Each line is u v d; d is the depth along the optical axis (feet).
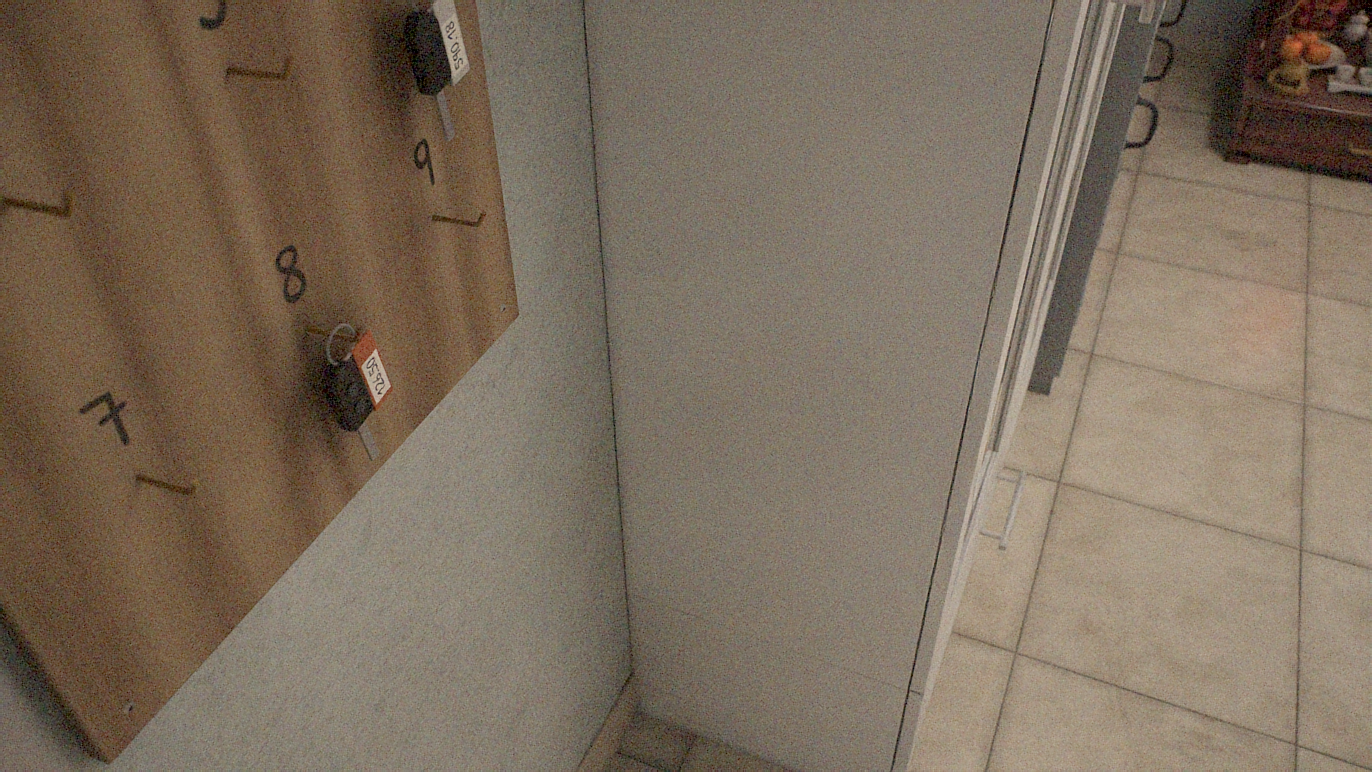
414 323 2.591
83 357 1.744
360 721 2.966
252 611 2.413
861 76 2.856
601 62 3.160
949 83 2.769
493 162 2.731
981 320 3.161
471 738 3.668
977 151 2.850
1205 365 7.284
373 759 3.087
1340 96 8.834
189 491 1.862
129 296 1.797
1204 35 10.470
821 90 2.927
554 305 3.403
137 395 1.867
